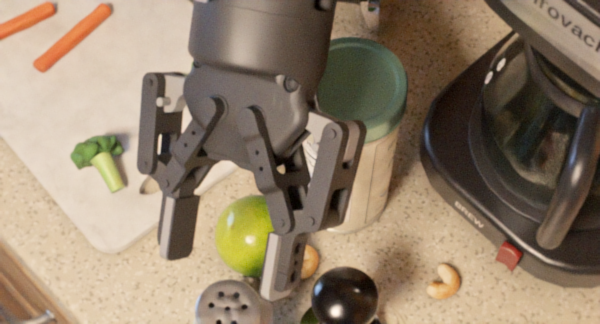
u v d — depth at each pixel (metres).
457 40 0.862
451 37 0.863
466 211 0.765
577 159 0.626
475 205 0.752
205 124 0.585
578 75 0.573
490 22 0.871
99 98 0.820
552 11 0.554
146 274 0.762
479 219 0.758
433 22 0.870
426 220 0.786
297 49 0.554
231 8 0.547
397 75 0.666
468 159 0.767
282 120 0.567
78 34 0.836
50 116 0.811
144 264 0.766
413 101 0.834
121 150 0.784
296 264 0.584
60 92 0.821
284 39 0.550
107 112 0.814
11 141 0.801
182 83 0.611
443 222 0.786
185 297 0.755
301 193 0.587
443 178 0.764
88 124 0.809
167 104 0.615
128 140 0.803
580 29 0.545
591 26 0.538
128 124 0.809
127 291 0.756
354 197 0.730
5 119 0.809
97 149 0.769
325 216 0.560
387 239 0.779
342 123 0.551
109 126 0.808
